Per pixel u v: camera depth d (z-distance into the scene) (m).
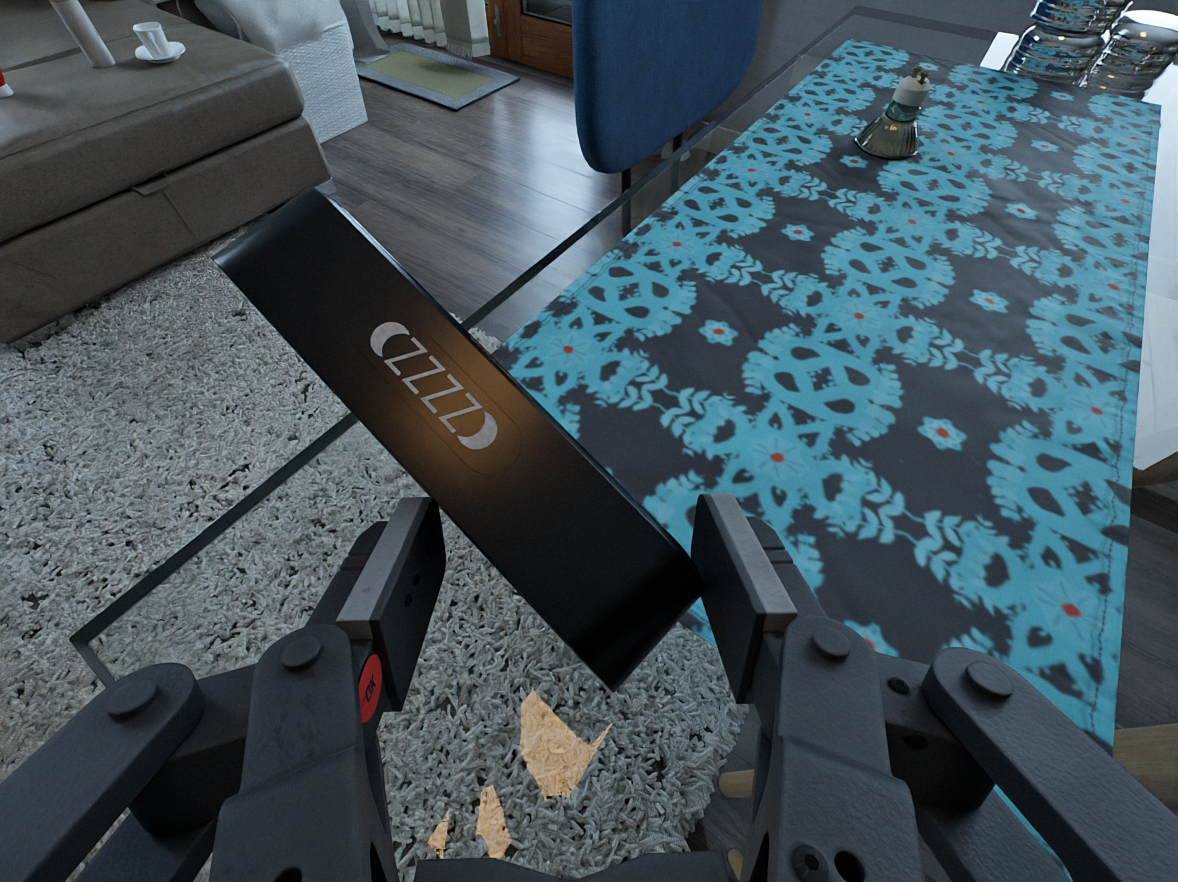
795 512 0.218
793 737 0.059
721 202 0.362
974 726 0.061
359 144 1.968
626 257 0.323
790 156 0.402
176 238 1.428
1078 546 0.210
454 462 0.097
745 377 0.264
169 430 1.132
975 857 0.064
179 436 1.130
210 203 1.456
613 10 0.538
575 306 0.296
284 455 1.097
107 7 1.581
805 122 0.438
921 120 0.442
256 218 1.626
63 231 1.228
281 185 1.592
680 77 0.716
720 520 0.099
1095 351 0.276
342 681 0.065
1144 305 0.299
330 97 1.906
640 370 0.266
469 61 2.470
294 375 1.230
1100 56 0.514
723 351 0.275
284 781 0.050
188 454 1.092
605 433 0.242
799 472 0.230
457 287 1.465
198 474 1.065
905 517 0.217
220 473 1.066
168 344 1.287
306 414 1.160
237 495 1.035
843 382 0.262
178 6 1.712
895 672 0.073
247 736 0.059
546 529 0.095
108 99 1.210
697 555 0.113
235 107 1.375
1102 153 0.408
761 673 0.080
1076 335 0.284
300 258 0.106
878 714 0.061
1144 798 0.053
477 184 1.799
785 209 0.357
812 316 0.292
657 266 0.318
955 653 0.070
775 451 0.237
